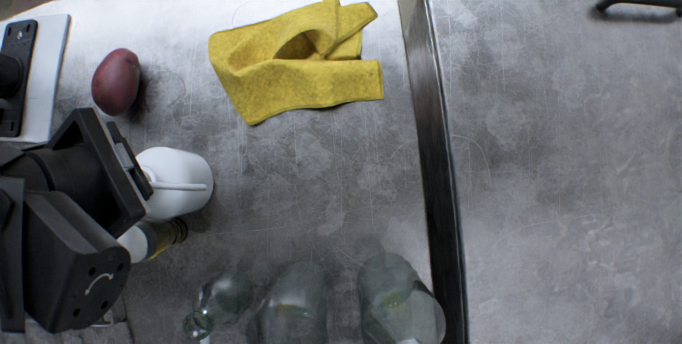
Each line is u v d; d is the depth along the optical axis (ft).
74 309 0.687
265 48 1.849
